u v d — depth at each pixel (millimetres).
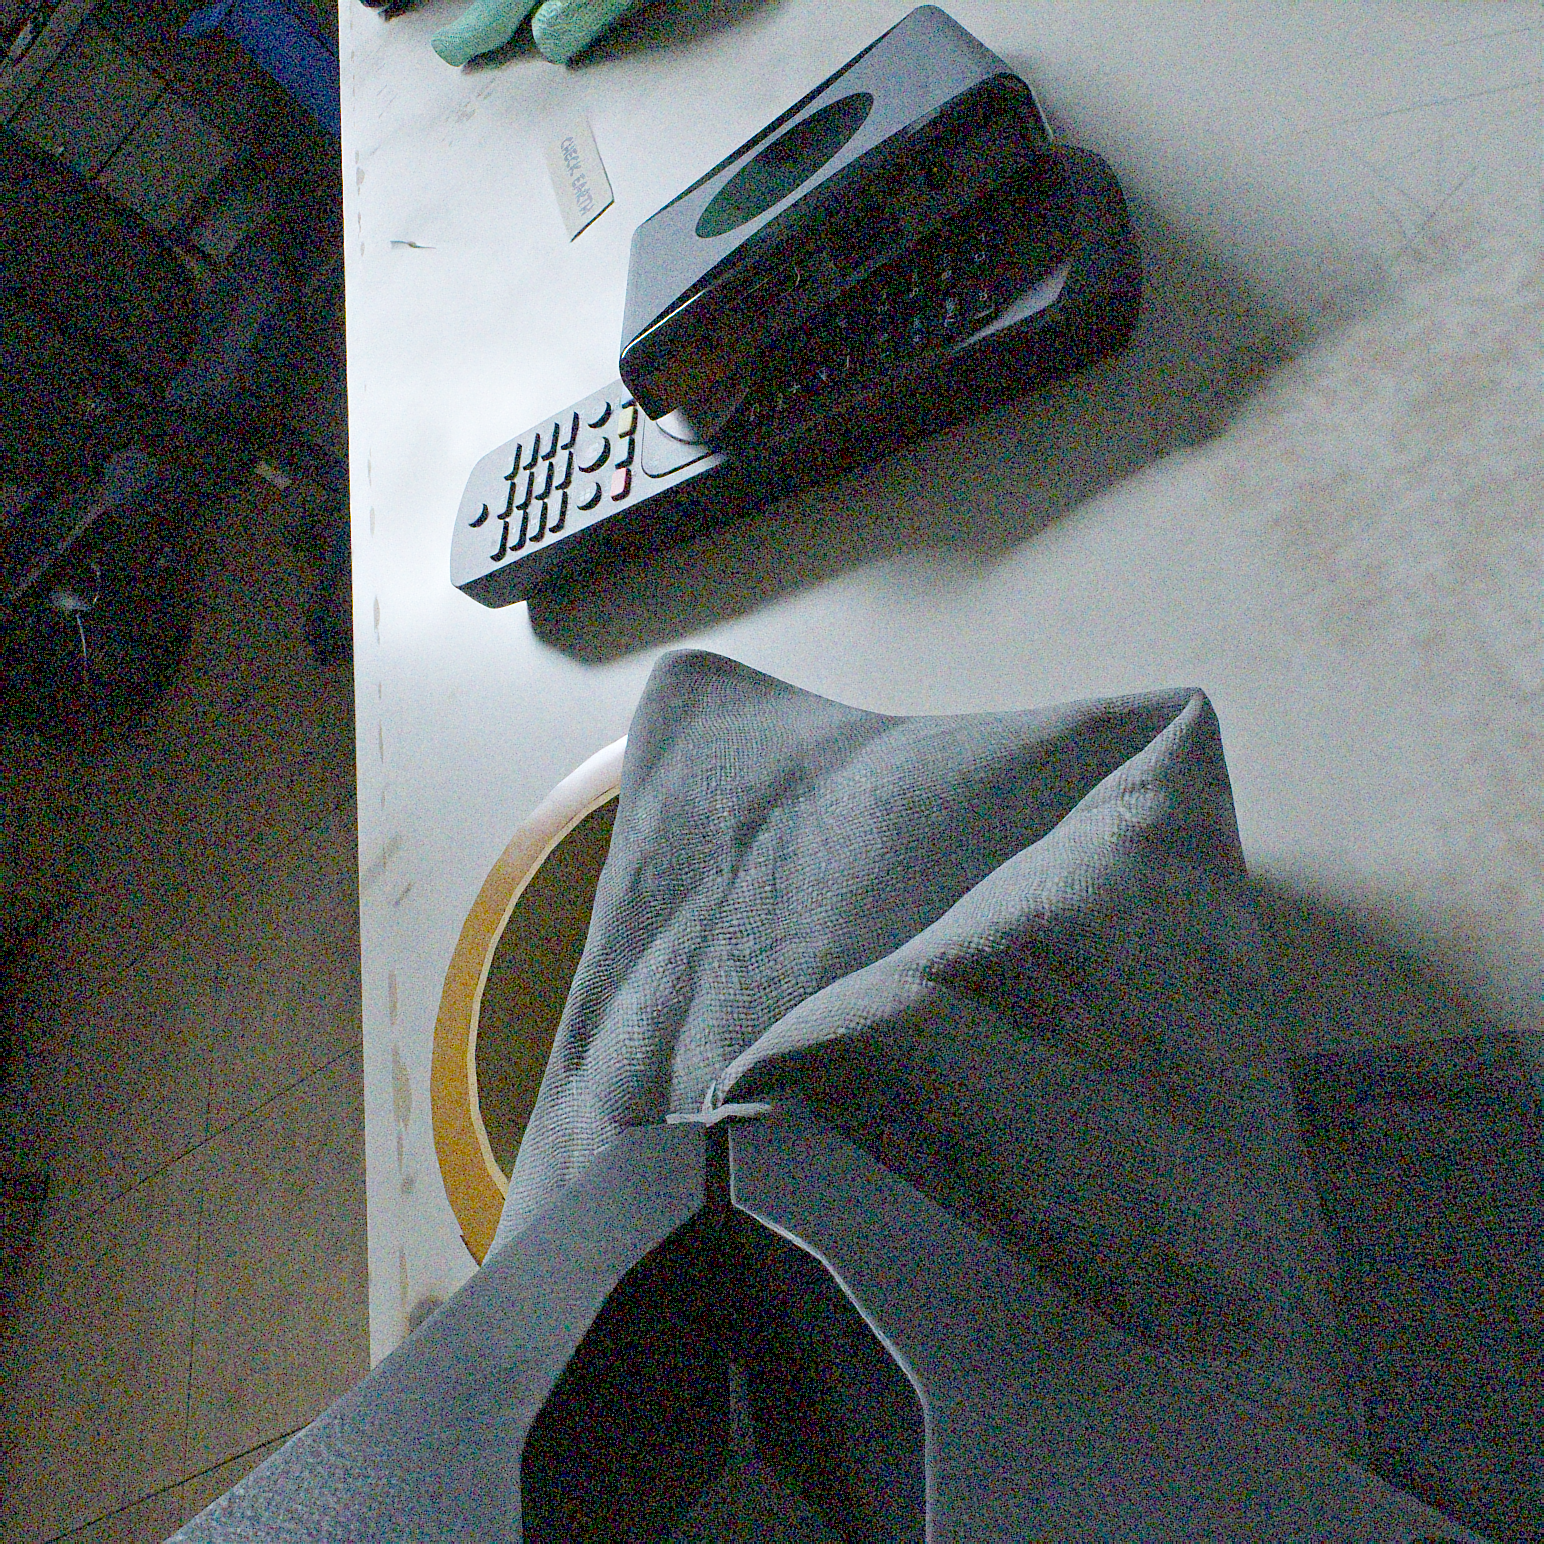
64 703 2360
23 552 2722
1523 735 158
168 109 1830
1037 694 209
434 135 536
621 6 426
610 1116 151
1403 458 185
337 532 1914
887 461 258
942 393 237
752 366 265
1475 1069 144
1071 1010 124
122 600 2291
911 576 240
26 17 1951
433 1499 64
